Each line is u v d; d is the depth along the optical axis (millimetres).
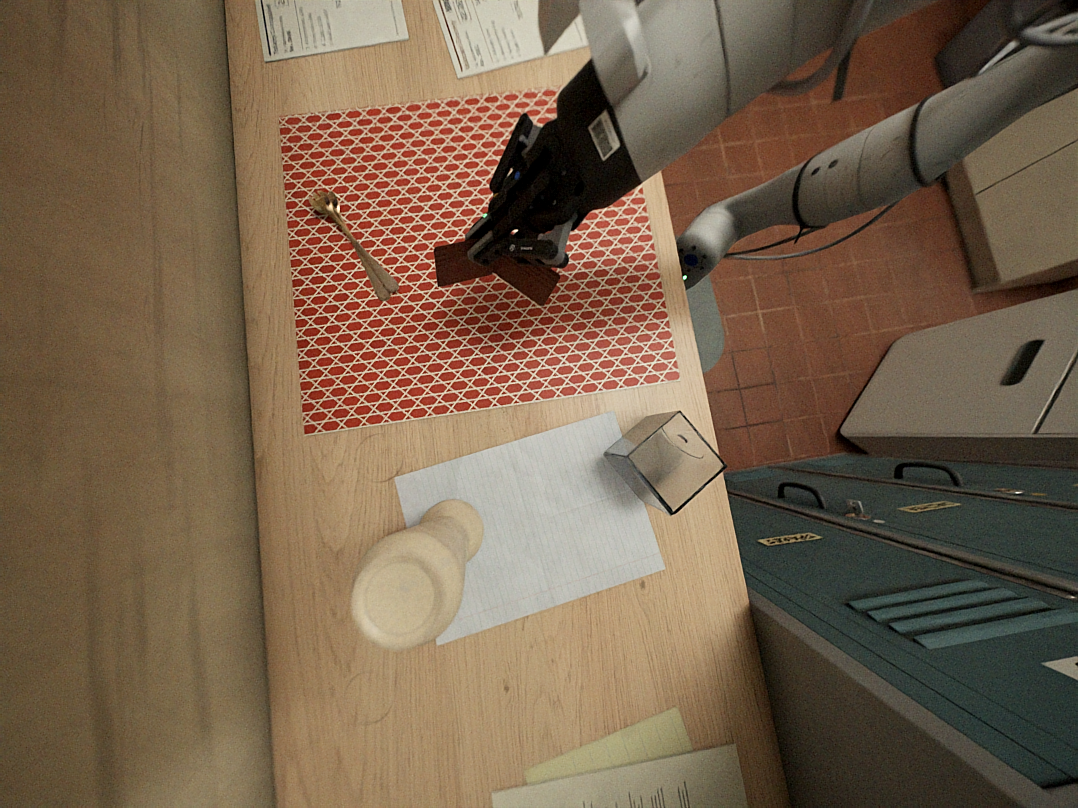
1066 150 942
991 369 821
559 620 337
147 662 234
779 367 1141
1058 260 983
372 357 358
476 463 349
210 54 372
